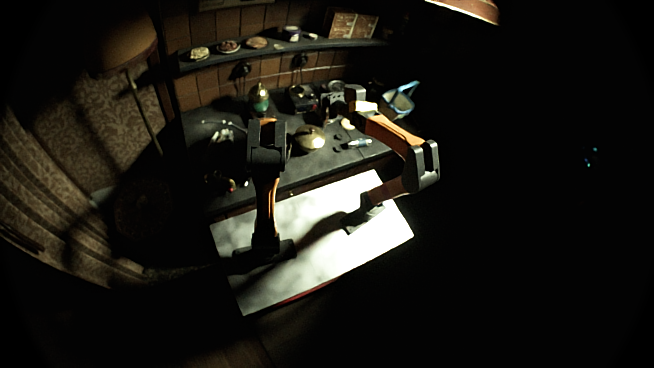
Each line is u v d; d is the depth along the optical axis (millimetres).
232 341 1336
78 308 1032
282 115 1163
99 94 683
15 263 324
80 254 664
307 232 884
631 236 2313
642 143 1990
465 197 2412
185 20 678
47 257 480
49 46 354
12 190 307
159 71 799
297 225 889
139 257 1381
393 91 1296
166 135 1115
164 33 670
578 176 1768
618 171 2729
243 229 833
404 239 959
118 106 798
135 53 493
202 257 1569
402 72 1624
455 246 2087
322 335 1500
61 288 1029
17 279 779
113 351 1002
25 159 397
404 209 2154
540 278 2132
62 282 617
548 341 1727
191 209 1536
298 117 1179
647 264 1968
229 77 1027
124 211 1049
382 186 768
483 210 2392
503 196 2595
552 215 1664
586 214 1504
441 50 1602
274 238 690
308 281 799
